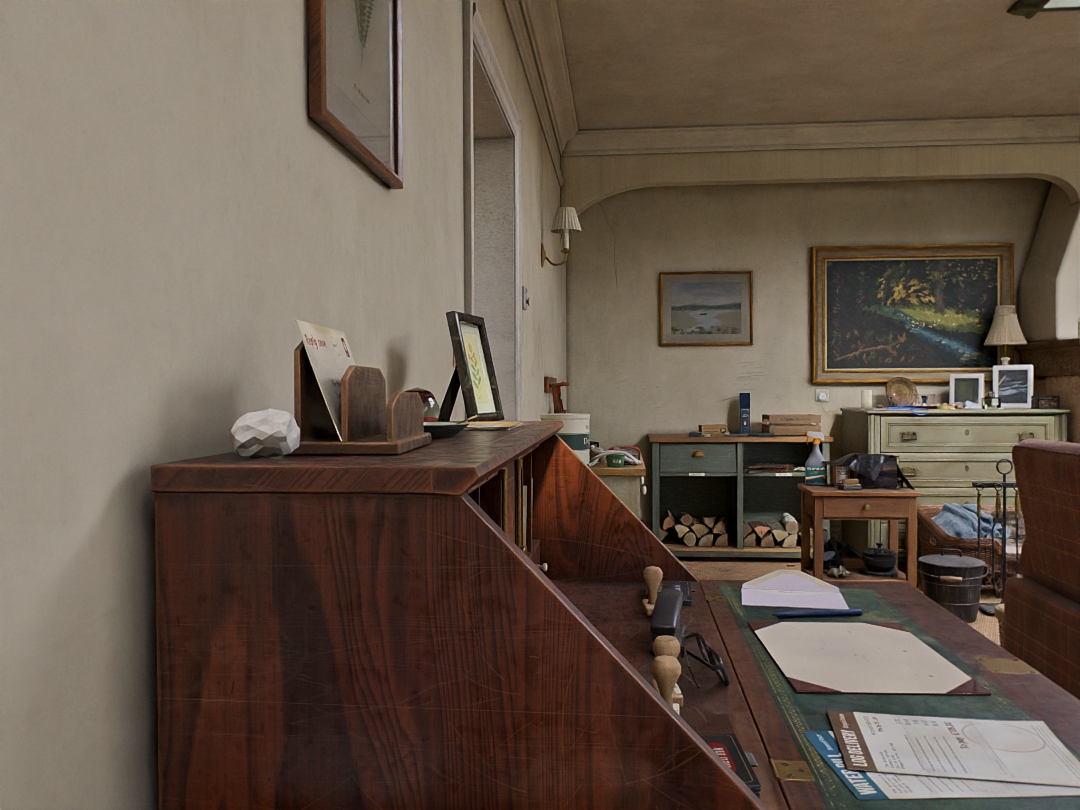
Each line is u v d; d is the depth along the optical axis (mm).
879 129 5330
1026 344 5624
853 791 753
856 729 885
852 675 1052
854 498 4170
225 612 689
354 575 679
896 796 743
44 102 593
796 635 1225
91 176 646
